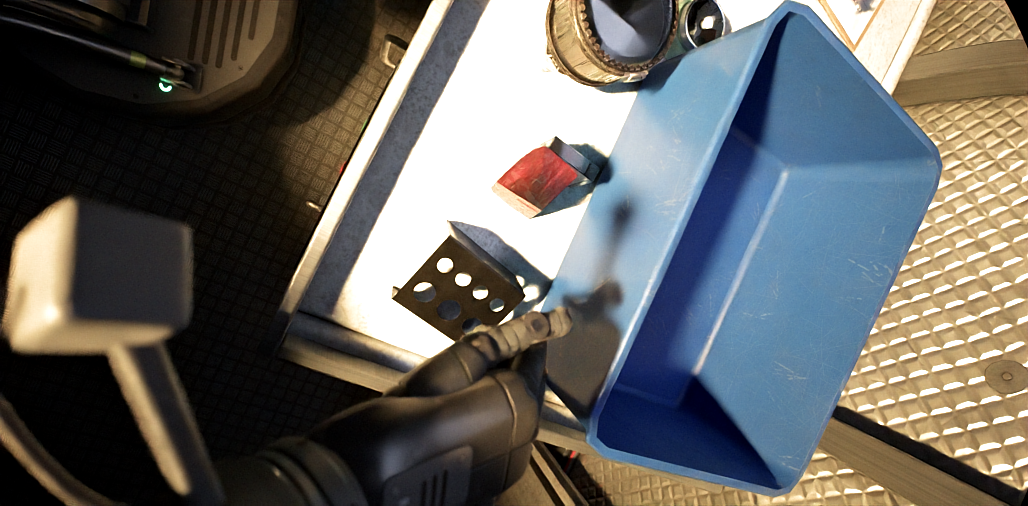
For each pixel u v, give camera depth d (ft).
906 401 1.522
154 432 0.318
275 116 3.386
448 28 1.153
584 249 1.293
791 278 1.525
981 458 1.301
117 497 3.491
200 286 3.422
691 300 1.642
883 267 1.295
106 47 2.130
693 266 1.614
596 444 0.974
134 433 3.449
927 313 1.576
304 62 3.386
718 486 1.771
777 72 1.178
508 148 1.277
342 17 3.420
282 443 0.480
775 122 1.414
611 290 1.094
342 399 4.007
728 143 1.564
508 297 1.216
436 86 1.171
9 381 3.093
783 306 1.514
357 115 3.598
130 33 2.359
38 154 2.921
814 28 0.983
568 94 1.312
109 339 0.270
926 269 1.633
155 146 3.148
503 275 1.215
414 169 1.192
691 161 1.006
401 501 0.503
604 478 2.541
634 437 1.149
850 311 1.328
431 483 0.536
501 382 0.634
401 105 1.148
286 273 3.633
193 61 2.483
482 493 0.618
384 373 1.201
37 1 1.881
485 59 1.204
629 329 0.948
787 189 1.665
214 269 3.435
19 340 0.245
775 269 1.589
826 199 1.520
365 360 1.224
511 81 1.242
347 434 0.502
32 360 3.123
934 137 1.800
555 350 1.220
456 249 1.132
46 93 2.876
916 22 1.835
